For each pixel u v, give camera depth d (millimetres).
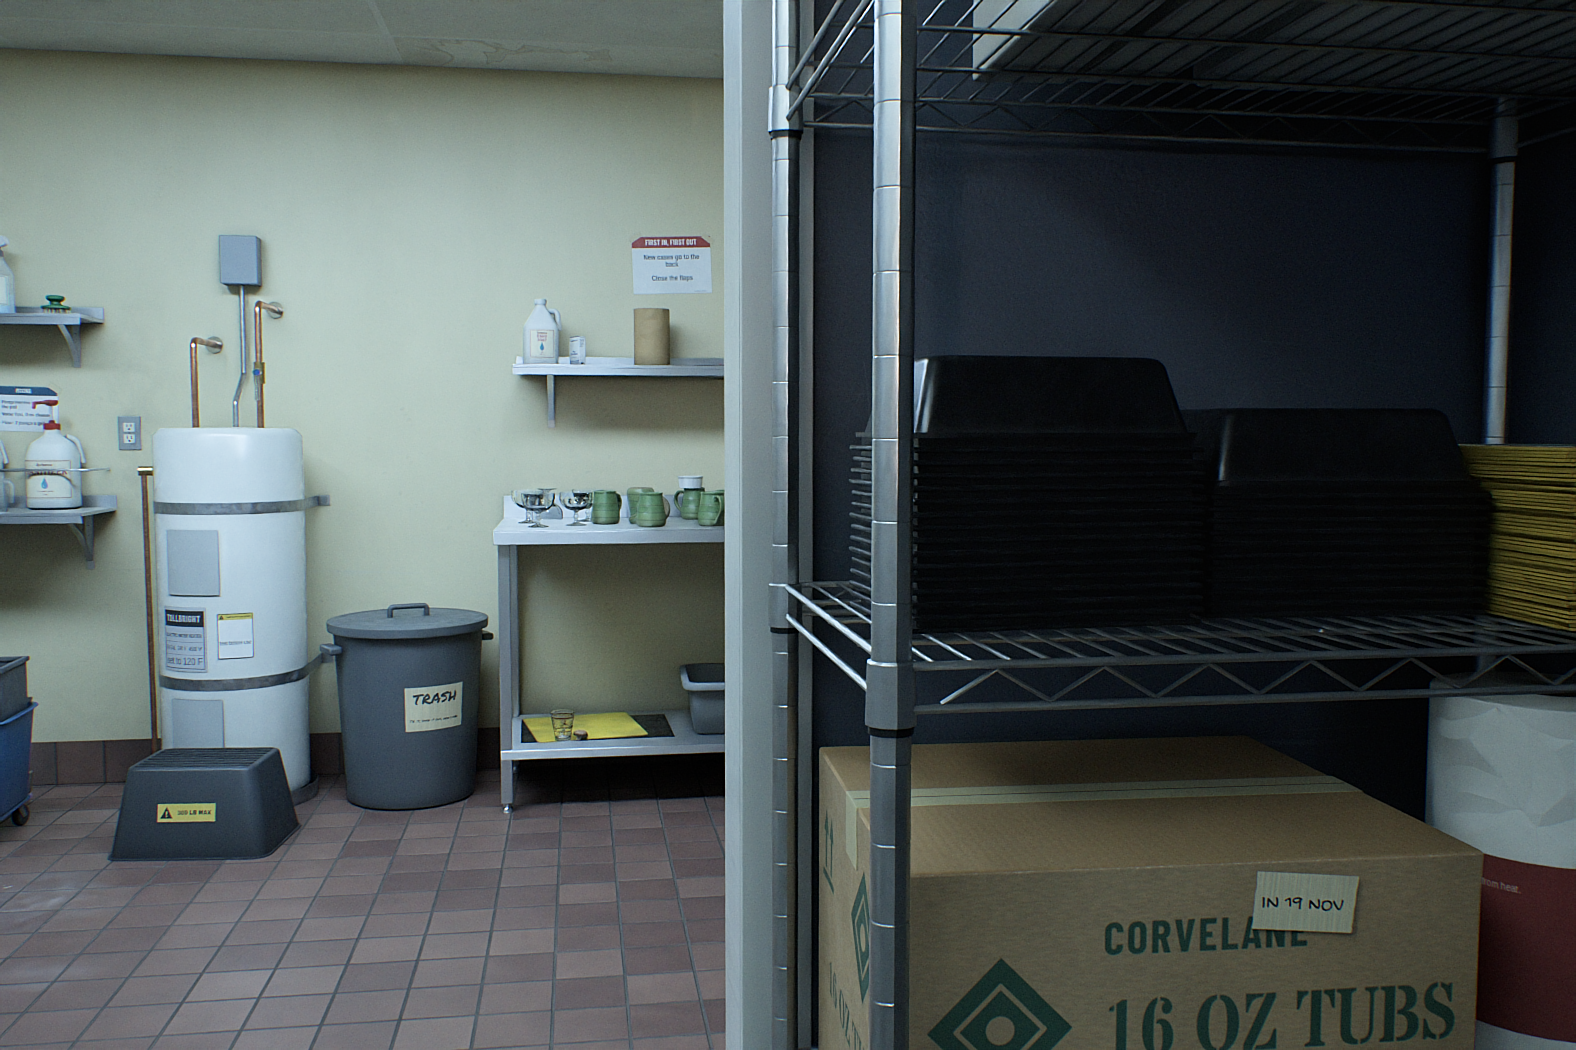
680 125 4671
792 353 1204
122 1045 2590
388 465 4596
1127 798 1055
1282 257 1335
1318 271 1342
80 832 3965
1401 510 1002
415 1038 2621
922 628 917
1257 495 990
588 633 4743
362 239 4531
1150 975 901
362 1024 2682
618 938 3139
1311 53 1087
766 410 1252
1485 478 1028
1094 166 1298
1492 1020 1049
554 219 4626
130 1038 2620
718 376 4752
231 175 4452
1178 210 1314
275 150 4469
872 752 814
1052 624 938
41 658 4464
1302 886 906
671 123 4665
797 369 1210
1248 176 1323
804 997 1298
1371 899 917
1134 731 1345
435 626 4150
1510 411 1362
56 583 4455
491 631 4690
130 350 4441
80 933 3167
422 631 4119
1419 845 936
